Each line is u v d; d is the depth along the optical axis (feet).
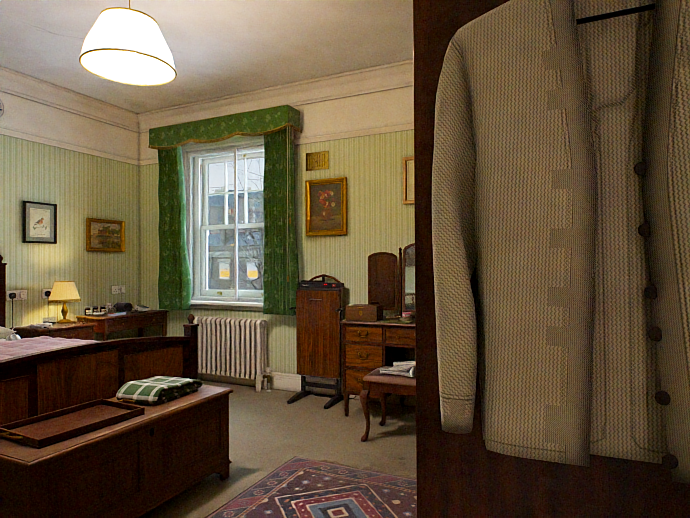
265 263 14.672
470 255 2.399
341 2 10.111
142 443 7.103
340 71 13.707
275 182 14.487
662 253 1.993
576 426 2.114
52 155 14.946
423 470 2.685
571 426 2.121
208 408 8.396
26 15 10.558
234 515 7.465
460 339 2.293
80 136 15.806
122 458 6.797
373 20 10.863
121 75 8.540
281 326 15.193
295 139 14.928
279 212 14.502
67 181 15.383
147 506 7.169
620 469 2.273
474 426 2.566
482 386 2.358
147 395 7.847
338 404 13.462
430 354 2.672
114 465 6.678
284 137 14.307
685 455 1.945
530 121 2.187
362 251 14.006
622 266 2.126
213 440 8.517
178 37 11.614
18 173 14.021
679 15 1.953
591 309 2.091
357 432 11.197
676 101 1.954
